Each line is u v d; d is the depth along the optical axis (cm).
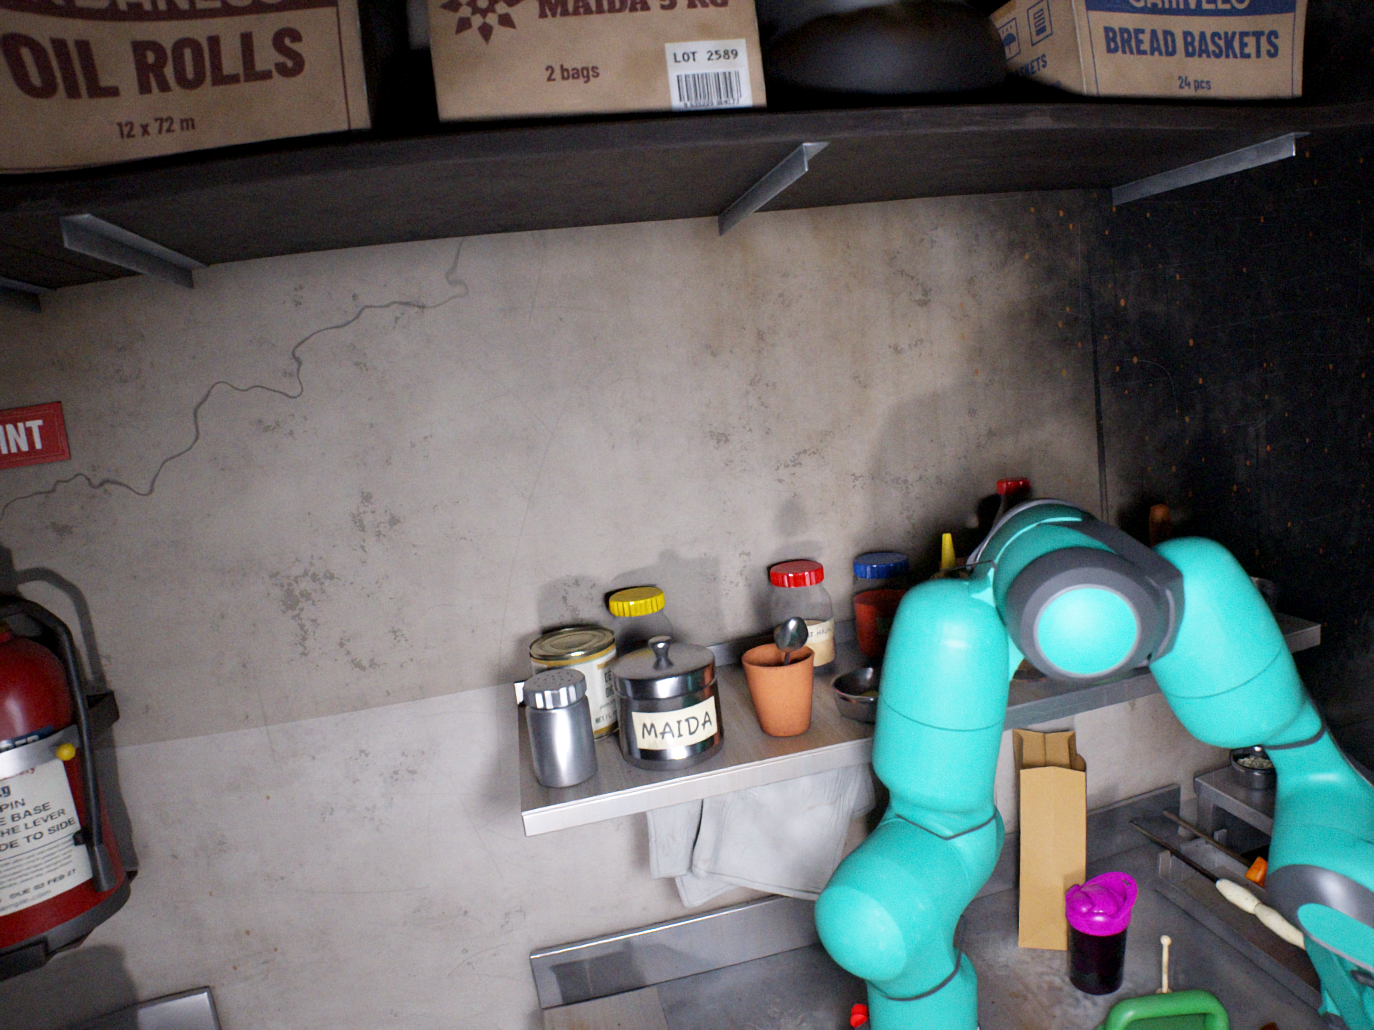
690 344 110.2
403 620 106.5
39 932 86.7
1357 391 135.4
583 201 91.2
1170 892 118.1
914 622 70.7
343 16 70.2
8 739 84.1
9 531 95.1
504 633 109.4
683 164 80.4
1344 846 68.9
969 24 81.4
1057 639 60.7
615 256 106.9
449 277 103.0
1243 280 127.5
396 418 103.6
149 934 103.8
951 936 75.0
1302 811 73.8
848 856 77.4
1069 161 98.9
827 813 101.4
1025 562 65.3
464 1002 114.1
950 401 119.0
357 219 85.8
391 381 102.9
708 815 97.7
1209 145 93.6
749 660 93.9
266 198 72.1
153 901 103.5
